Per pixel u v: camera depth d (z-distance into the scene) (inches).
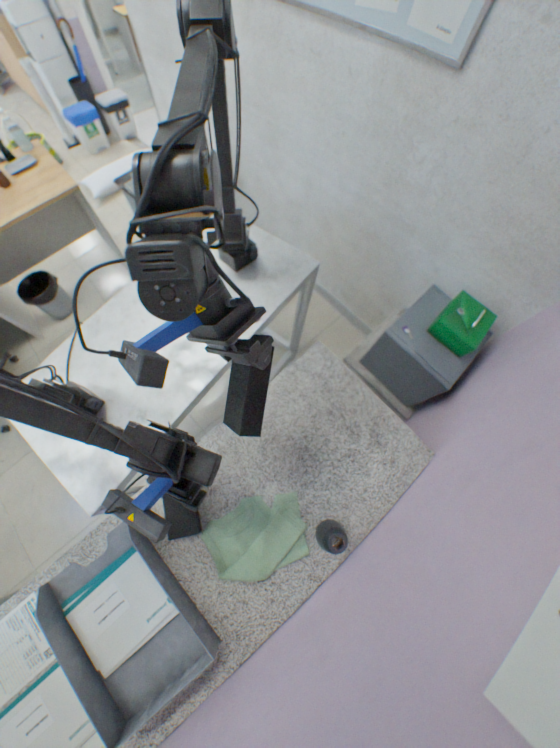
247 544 22.08
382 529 21.74
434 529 16.59
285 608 20.43
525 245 28.70
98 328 29.82
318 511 23.33
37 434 25.25
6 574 46.22
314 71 33.13
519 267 30.71
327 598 18.97
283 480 24.26
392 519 21.87
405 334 35.89
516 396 21.53
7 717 16.63
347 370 28.29
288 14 30.19
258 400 13.59
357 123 34.07
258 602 20.55
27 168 46.97
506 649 8.08
